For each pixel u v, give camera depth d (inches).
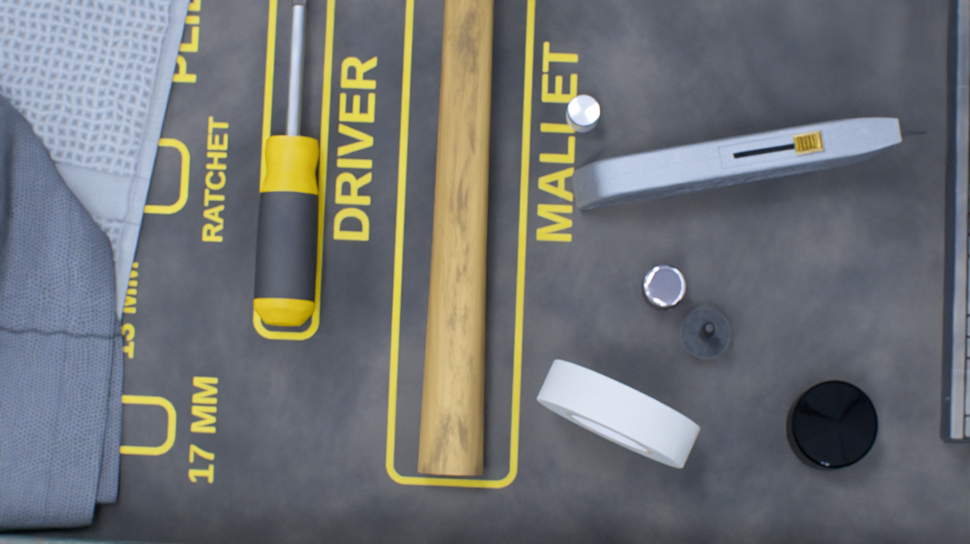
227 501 47.98
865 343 48.28
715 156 47.20
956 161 47.50
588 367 48.25
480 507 47.96
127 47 48.80
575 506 47.96
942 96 48.81
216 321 48.36
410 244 48.52
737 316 48.35
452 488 48.00
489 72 47.75
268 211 47.60
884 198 48.59
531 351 48.28
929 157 48.68
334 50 48.94
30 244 47.92
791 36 48.94
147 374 48.25
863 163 48.67
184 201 48.59
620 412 45.27
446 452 46.99
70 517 47.55
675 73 48.87
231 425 48.14
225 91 48.85
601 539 47.89
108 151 48.58
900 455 48.05
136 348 48.31
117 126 48.63
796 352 48.27
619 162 47.35
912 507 47.94
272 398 48.20
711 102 48.80
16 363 47.89
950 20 48.55
